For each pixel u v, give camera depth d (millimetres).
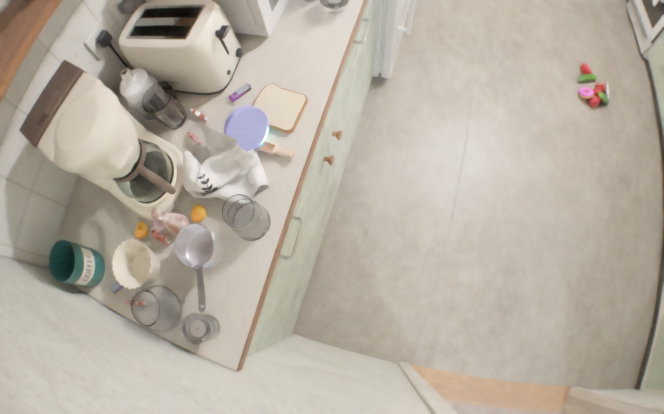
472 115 1766
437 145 1733
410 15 1374
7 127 556
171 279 737
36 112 533
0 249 585
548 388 1310
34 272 649
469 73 1842
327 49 877
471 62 1863
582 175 1615
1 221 583
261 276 726
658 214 1484
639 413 702
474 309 1487
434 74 1854
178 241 717
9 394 194
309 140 805
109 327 594
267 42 901
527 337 1413
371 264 1594
